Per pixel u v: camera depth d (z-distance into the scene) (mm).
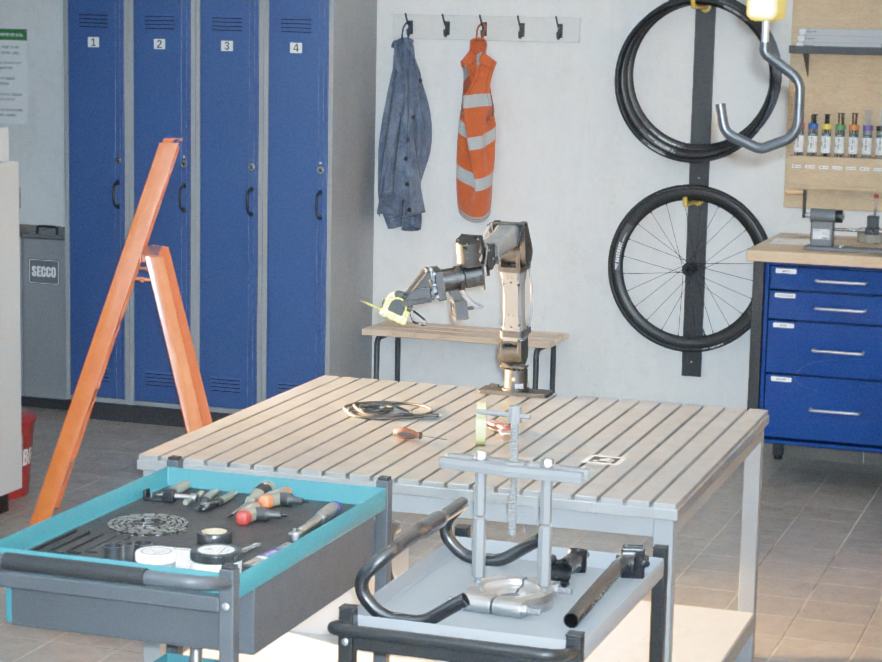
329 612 5073
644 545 6943
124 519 3677
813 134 8087
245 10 8366
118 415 8831
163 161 6766
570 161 8520
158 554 3306
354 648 3338
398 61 8549
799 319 7653
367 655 4933
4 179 6966
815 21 8103
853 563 6770
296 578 3452
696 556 6816
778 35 8175
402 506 4470
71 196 8738
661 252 8448
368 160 8714
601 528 4336
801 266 8151
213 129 8484
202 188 8536
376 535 3852
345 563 3661
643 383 8548
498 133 8604
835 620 6124
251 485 3918
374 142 8765
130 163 8627
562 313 8620
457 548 3797
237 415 5106
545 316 8646
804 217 7671
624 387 8577
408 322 8778
